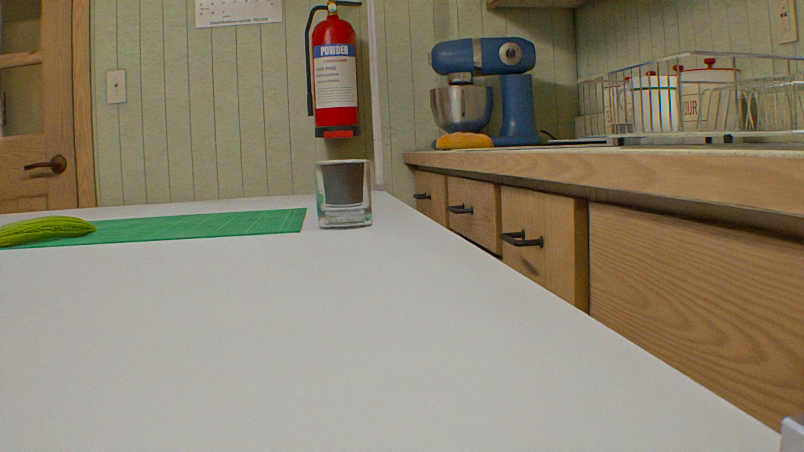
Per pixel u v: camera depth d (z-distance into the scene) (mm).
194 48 2414
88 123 2384
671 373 328
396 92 2497
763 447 233
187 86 2424
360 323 470
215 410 312
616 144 1489
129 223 1318
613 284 770
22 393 332
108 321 498
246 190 2478
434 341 417
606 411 288
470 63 2224
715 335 549
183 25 2402
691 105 1371
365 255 778
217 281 654
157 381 356
